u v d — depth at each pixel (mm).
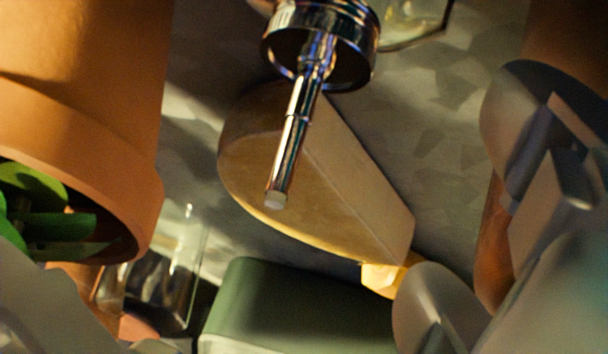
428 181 492
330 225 500
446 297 246
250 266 666
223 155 461
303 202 481
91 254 390
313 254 638
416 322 247
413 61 393
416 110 429
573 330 131
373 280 568
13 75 320
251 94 442
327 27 258
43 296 150
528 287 142
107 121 336
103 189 328
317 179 452
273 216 512
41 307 148
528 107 210
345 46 262
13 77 320
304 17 260
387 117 441
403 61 395
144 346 152
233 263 672
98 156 326
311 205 482
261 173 466
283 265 674
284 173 263
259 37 406
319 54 269
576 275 140
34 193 341
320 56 269
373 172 484
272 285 663
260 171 464
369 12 266
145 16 357
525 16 348
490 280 291
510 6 345
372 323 662
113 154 330
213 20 404
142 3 356
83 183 322
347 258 628
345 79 279
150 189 351
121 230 396
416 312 248
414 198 515
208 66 441
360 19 264
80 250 381
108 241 401
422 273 256
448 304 244
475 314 240
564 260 144
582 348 128
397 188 509
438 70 395
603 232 165
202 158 538
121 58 344
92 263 405
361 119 449
